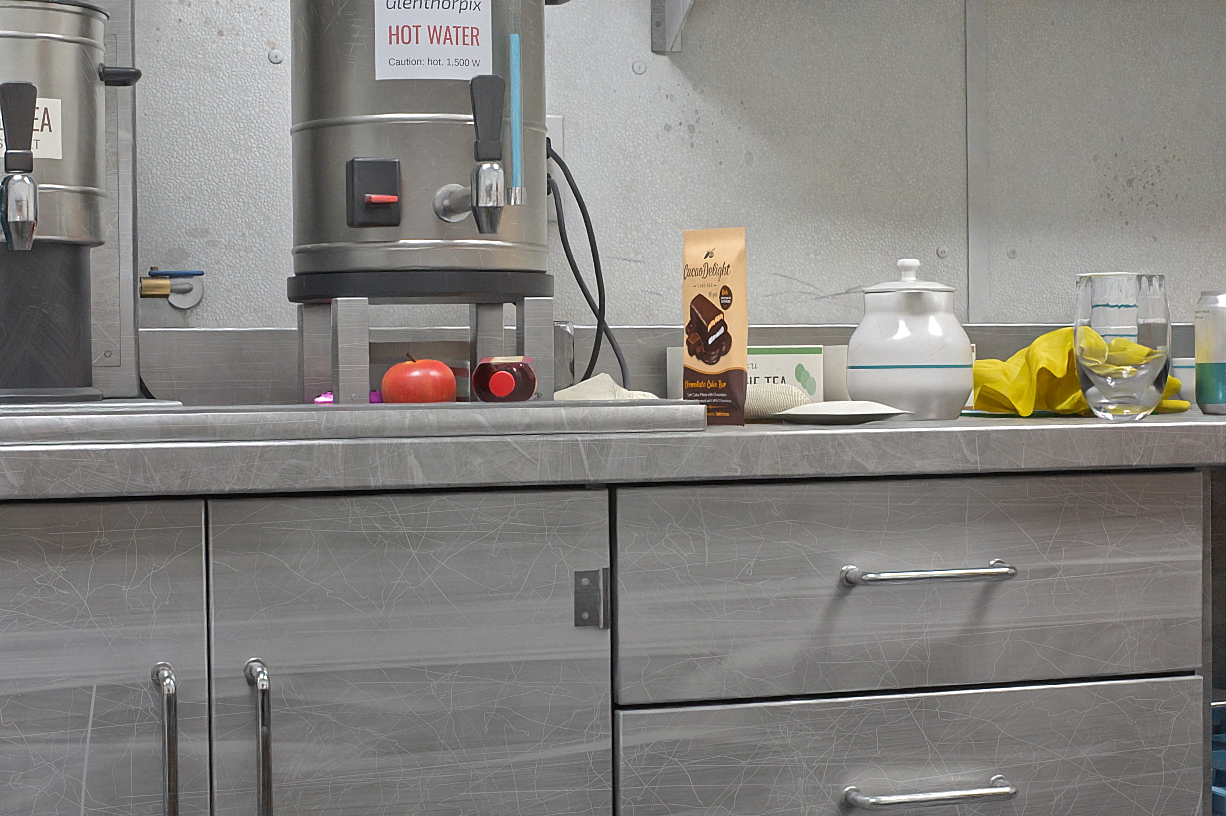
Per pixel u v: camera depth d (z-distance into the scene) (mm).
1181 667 2077
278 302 2418
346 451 1815
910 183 2641
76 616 1773
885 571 1984
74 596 1773
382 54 2039
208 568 1809
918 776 1997
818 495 1964
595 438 1878
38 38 1930
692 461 1904
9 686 1758
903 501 1988
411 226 2040
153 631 1792
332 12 2057
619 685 1912
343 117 2053
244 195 2405
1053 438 2008
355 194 2019
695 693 1932
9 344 1938
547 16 2504
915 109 2642
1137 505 2060
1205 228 2763
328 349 2204
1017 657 2025
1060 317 2704
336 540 1836
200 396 2361
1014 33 2680
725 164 2571
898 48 2634
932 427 1975
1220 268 2770
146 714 1791
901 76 2636
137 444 1766
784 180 2593
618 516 1909
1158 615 2068
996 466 1991
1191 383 2568
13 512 1757
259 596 1817
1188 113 2753
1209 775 2111
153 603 1791
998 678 2019
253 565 1815
